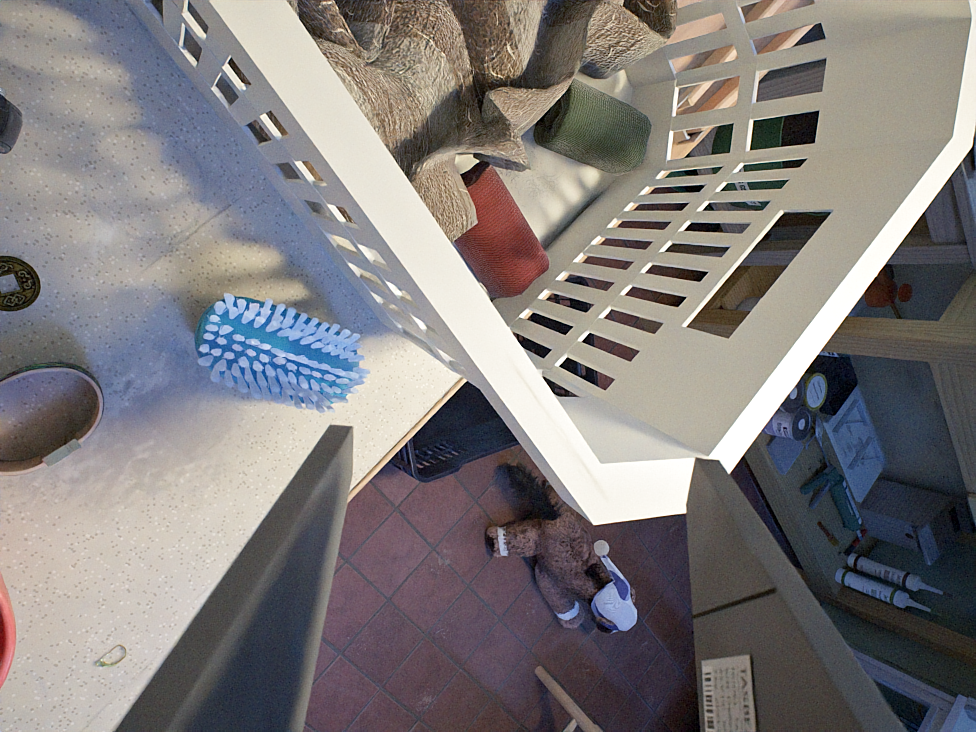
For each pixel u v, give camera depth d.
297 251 0.434
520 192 0.517
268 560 0.080
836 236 0.386
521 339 1.652
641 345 0.397
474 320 0.234
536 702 1.855
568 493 0.275
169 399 0.404
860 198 0.400
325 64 0.194
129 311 0.386
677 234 0.464
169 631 0.423
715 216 0.459
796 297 0.365
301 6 0.349
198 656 0.065
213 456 0.423
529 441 0.261
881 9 0.418
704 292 0.405
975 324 1.202
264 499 0.444
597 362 0.405
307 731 1.481
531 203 0.524
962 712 1.688
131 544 0.403
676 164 0.536
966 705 1.688
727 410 0.331
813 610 0.079
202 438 0.417
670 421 0.343
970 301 1.272
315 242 0.439
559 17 0.466
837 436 2.100
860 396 2.191
